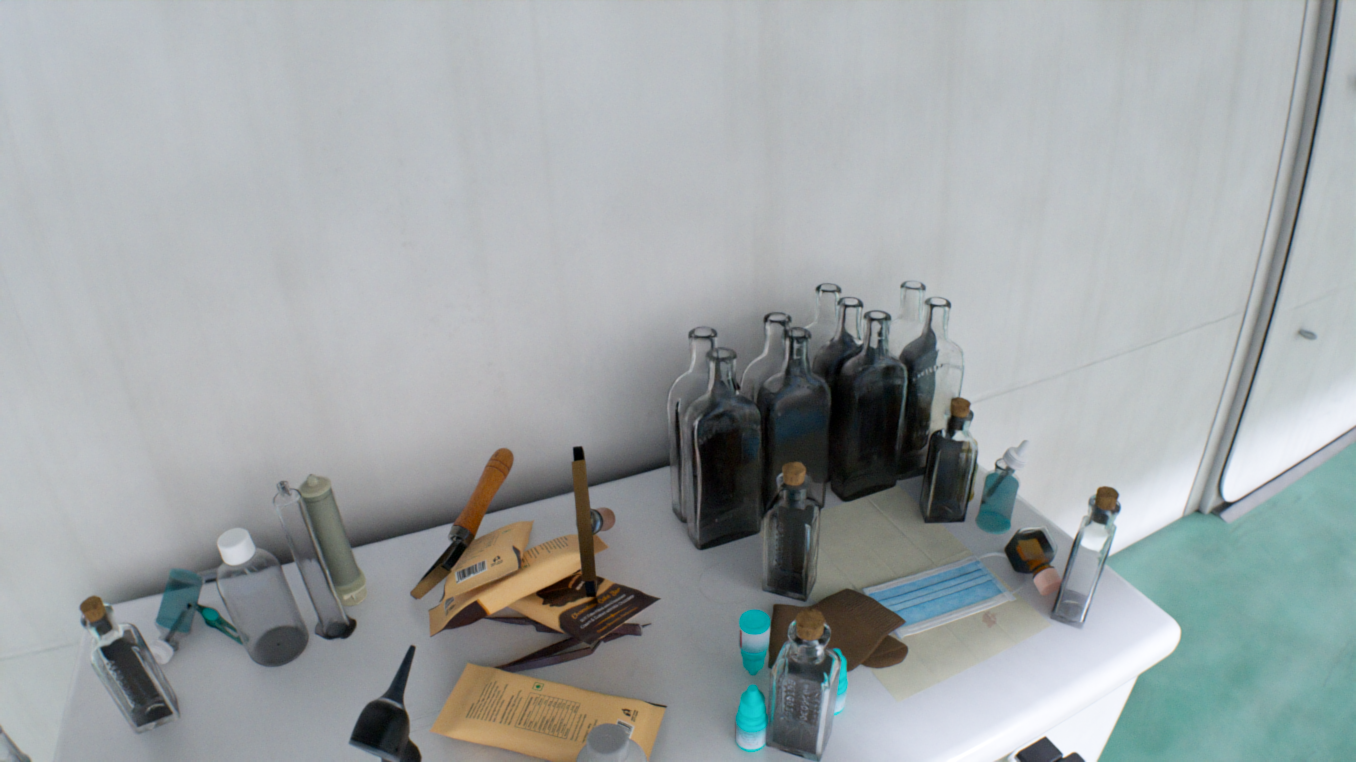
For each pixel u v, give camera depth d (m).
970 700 0.618
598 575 0.781
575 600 0.681
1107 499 0.622
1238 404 1.544
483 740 0.591
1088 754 0.725
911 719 0.607
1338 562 1.476
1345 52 1.170
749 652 0.636
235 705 0.628
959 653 0.664
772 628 0.694
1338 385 1.727
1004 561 0.764
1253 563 1.515
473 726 0.593
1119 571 1.549
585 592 0.691
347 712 0.629
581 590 0.696
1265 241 1.356
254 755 0.583
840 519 0.840
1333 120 1.234
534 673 0.671
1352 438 1.883
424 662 0.682
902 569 0.766
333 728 0.613
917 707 0.617
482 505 0.764
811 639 0.530
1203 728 1.175
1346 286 1.523
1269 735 1.134
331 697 0.643
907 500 0.861
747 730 0.578
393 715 0.438
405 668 0.464
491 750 0.598
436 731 0.598
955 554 0.779
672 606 0.740
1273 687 1.222
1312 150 1.257
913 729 0.598
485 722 0.594
